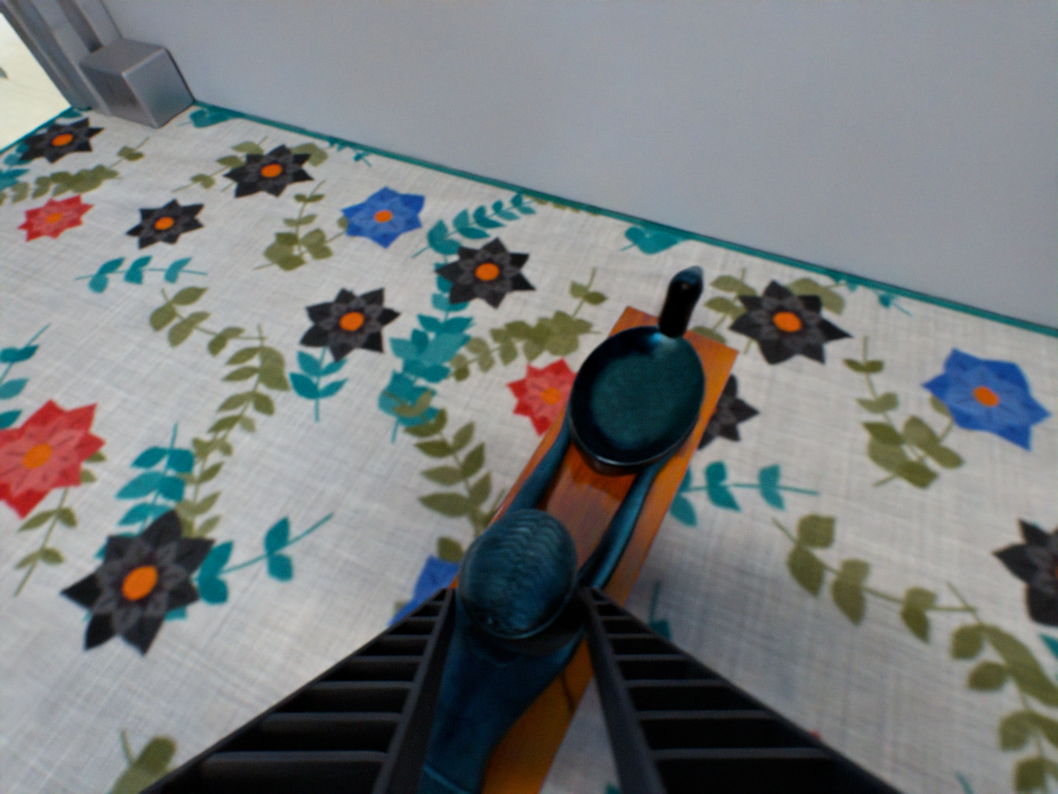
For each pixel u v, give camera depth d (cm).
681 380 21.5
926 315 25.6
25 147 34.1
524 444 22.1
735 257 27.9
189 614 18.7
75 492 21.2
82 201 31.1
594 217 29.8
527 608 11.4
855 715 16.8
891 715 16.8
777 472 21.3
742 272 27.3
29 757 16.5
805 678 17.4
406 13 25.7
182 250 28.7
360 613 18.6
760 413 22.8
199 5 30.3
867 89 20.6
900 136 21.4
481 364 24.4
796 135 22.9
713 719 8.6
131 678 17.6
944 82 19.5
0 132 173.5
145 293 27.1
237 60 32.4
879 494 20.8
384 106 30.7
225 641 18.2
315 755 7.7
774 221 26.5
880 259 25.8
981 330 25.1
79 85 34.2
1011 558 19.4
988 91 19.2
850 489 20.9
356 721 8.5
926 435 22.1
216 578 19.4
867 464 21.5
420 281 27.3
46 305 26.7
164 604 18.9
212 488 21.3
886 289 26.6
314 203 30.7
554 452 19.2
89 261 28.4
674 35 21.8
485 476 21.4
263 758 7.6
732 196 26.3
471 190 31.2
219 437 22.5
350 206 30.6
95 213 30.5
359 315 26.1
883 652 17.8
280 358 24.7
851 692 17.2
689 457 20.2
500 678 13.7
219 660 17.9
